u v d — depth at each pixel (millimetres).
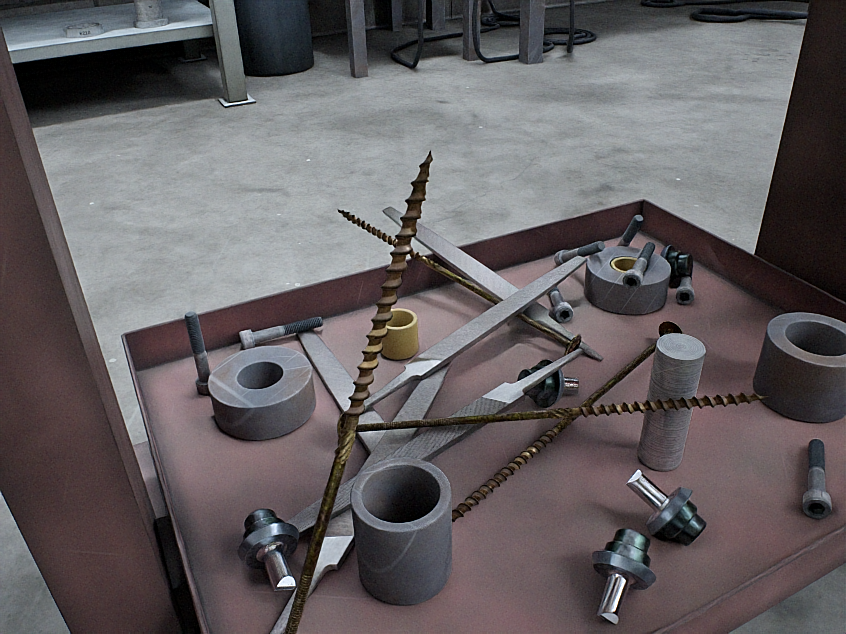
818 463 462
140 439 760
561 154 1449
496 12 2668
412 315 590
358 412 291
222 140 1582
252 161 1463
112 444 315
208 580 412
